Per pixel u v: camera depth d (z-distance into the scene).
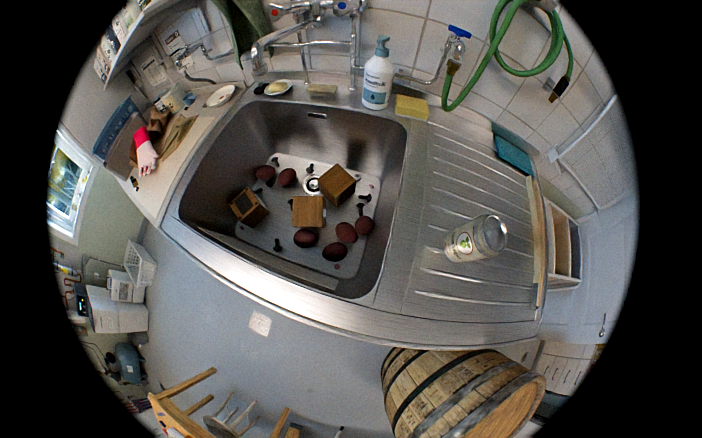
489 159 0.369
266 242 0.563
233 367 0.809
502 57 0.201
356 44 0.338
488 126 0.393
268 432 0.531
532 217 0.303
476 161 0.362
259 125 0.543
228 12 0.193
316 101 0.430
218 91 0.464
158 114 0.396
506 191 0.335
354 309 0.255
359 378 0.829
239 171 0.539
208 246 0.290
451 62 0.208
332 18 0.274
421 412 0.289
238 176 0.541
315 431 0.592
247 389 0.737
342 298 0.262
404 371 0.578
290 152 0.671
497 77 0.257
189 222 0.344
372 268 0.346
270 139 0.617
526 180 0.345
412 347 0.225
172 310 0.925
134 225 1.015
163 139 0.430
